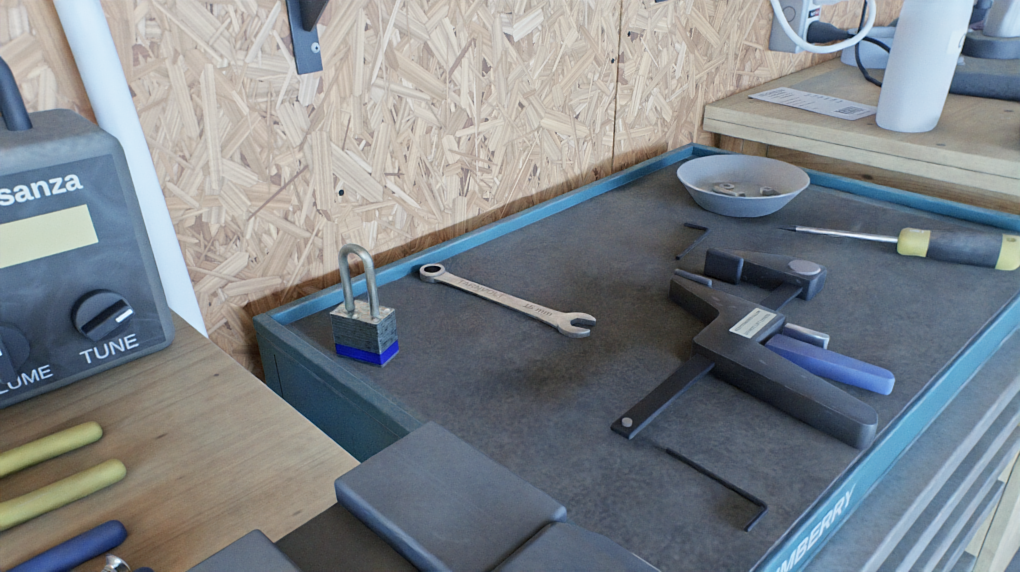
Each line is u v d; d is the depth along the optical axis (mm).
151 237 558
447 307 680
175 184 598
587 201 895
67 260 424
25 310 419
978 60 1101
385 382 579
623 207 876
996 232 786
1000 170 852
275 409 431
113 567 324
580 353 608
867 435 492
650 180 950
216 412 430
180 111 582
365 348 592
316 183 685
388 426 526
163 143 581
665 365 591
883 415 531
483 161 822
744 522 447
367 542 223
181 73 573
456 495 226
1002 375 650
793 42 1127
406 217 773
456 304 684
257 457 395
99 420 427
